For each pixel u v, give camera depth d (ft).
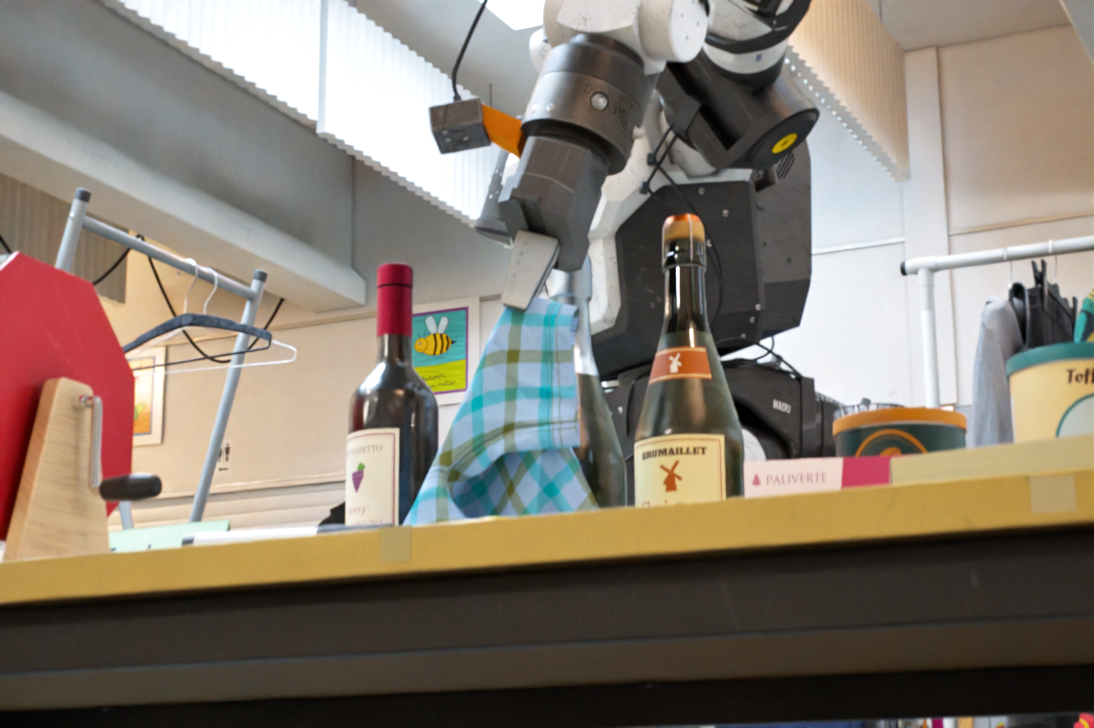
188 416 34.784
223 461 34.232
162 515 34.715
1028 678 5.295
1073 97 28.745
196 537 3.792
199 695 6.157
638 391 6.834
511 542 3.287
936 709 5.389
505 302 4.730
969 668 5.352
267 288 32.487
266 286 32.370
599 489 5.030
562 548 3.242
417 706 6.114
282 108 25.400
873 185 29.864
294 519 33.453
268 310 34.485
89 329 5.392
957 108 29.517
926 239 29.198
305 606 3.528
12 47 26.189
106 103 27.956
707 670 5.362
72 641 3.747
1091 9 21.732
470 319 32.504
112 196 27.811
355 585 3.491
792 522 3.072
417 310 33.009
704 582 3.194
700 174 6.778
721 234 6.834
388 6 28.237
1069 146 28.617
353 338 33.553
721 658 5.007
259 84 24.696
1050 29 29.122
